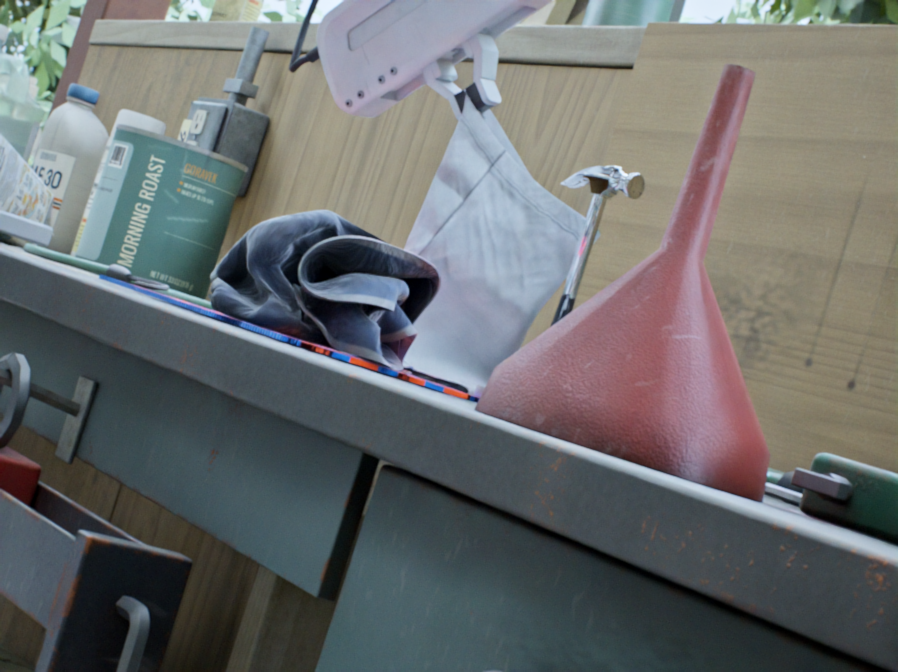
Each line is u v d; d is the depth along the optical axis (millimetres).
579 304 1609
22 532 954
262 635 1735
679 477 770
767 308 1414
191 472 985
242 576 2051
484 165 1339
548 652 711
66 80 2959
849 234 1363
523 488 692
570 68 1799
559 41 1818
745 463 790
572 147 1760
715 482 778
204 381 933
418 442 759
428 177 1960
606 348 792
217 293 1133
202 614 2103
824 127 1417
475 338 1334
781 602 570
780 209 1432
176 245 2096
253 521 916
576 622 703
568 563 716
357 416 803
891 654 529
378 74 1387
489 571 756
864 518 846
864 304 1332
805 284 1387
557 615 713
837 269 1364
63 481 2522
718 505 605
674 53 1596
